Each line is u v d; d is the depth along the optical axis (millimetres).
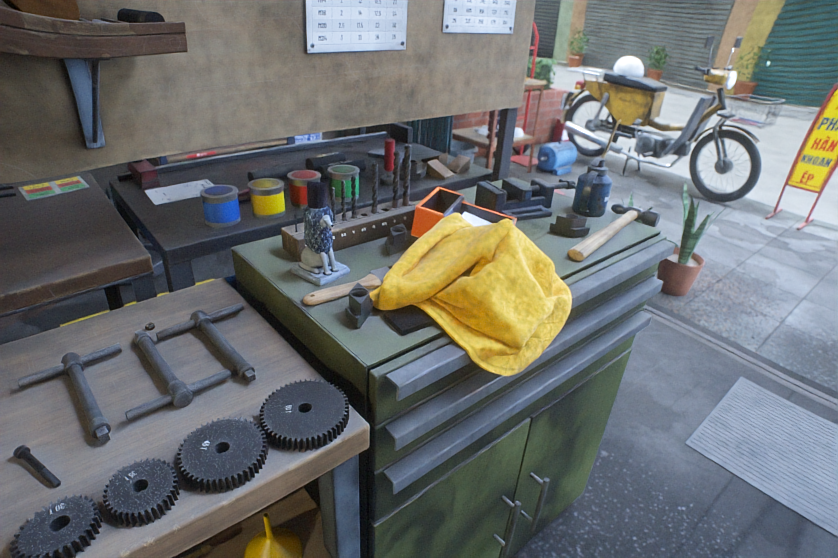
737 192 3733
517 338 678
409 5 897
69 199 1036
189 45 694
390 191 1156
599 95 4300
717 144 3698
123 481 491
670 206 3727
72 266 789
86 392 591
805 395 1924
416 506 808
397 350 644
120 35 491
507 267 686
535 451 1047
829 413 1842
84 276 776
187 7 670
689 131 3782
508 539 1053
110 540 452
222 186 954
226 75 748
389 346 650
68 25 463
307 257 777
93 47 481
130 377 648
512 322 676
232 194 924
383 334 672
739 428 1749
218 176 1186
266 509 779
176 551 482
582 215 1084
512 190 1079
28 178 634
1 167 613
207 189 937
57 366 630
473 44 1033
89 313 2165
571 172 4319
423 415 680
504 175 1294
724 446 1671
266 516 668
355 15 837
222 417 598
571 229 971
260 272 800
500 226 703
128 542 452
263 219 981
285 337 795
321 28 808
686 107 8034
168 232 911
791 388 1958
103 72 639
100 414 566
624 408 1826
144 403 586
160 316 770
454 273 691
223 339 698
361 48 872
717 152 3715
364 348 644
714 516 1434
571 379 1013
